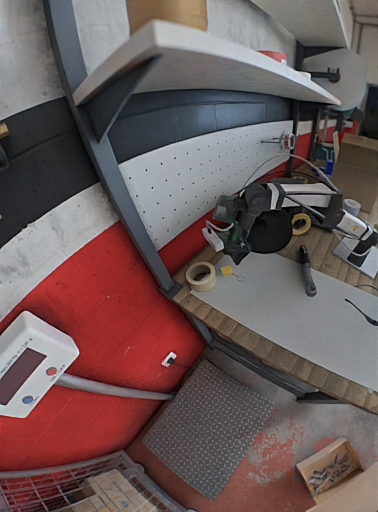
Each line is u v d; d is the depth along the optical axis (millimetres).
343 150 764
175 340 854
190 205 571
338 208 464
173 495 581
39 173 197
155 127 359
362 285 575
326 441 793
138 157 346
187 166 486
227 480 621
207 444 762
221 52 121
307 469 687
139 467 642
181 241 635
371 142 959
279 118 855
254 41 424
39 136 169
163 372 856
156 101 322
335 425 853
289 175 1279
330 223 504
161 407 966
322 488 591
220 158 592
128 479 478
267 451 788
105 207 347
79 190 279
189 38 90
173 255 626
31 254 231
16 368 177
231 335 502
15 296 214
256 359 1031
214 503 566
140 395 635
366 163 759
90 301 389
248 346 479
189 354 1065
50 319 296
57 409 327
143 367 686
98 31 133
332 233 814
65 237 287
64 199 259
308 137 1452
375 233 579
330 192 415
